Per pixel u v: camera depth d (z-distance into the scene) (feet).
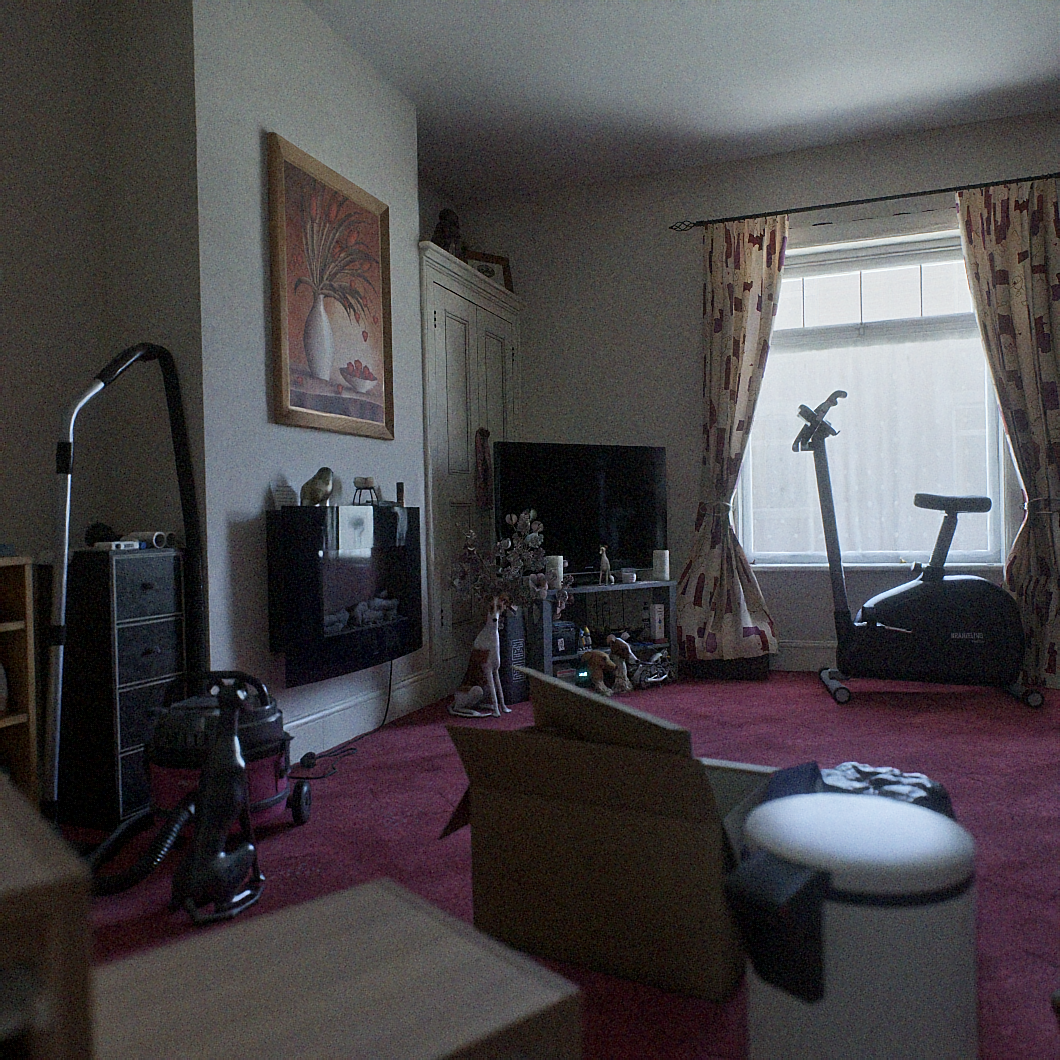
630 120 13.534
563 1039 2.651
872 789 5.768
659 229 15.604
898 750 9.866
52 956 1.823
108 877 6.359
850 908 3.114
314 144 10.452
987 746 9.949
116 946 5.647
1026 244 13.210
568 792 5.225
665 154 14.833
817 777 5.439
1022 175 13.657
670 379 15.587
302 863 6.962
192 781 7.043
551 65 11.841
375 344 11.576
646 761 4.746
